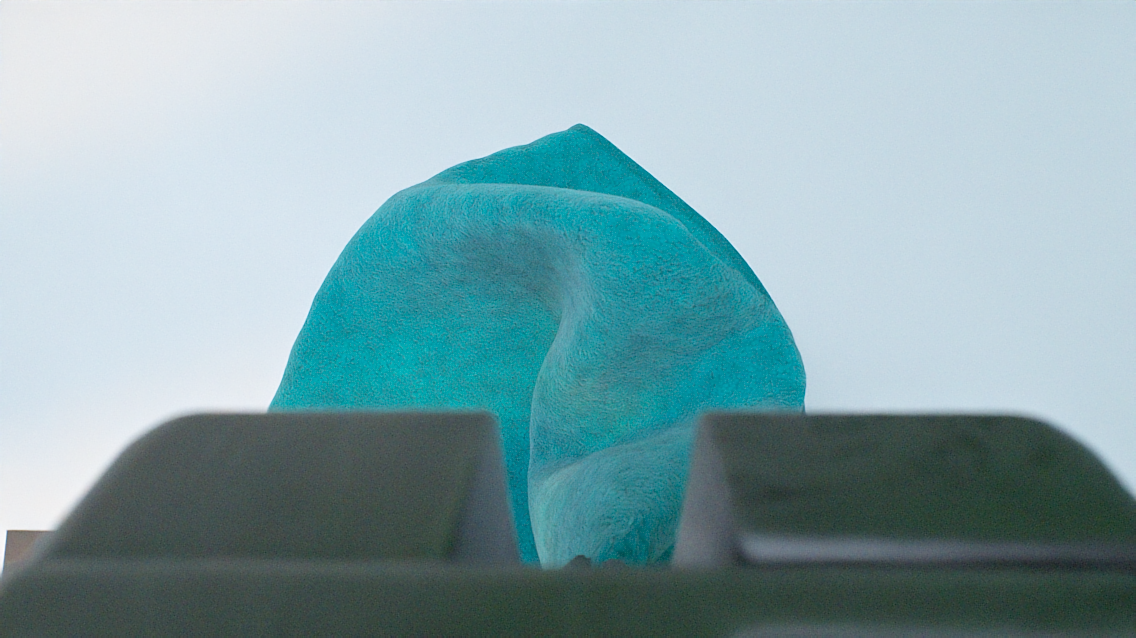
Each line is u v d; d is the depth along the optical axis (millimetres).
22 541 248
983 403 282
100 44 263
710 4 284
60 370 254
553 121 275
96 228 258
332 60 270
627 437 226
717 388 215
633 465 165
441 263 233
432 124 271
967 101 291
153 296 258
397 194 237
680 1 283
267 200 264
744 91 283
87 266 257
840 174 284
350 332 252
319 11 271
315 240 265
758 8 286
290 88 268
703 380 216
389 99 271
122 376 256
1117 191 293
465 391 261
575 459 233
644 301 193
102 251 258
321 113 268
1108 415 286
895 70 289
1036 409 284
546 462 240
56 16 262
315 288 263
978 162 289
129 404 255
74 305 256
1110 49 298
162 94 264
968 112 290
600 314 200
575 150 267
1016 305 286
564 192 199
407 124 271
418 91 272
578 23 279
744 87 283
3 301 254
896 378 280
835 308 280
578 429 234
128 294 258
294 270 263
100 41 263
